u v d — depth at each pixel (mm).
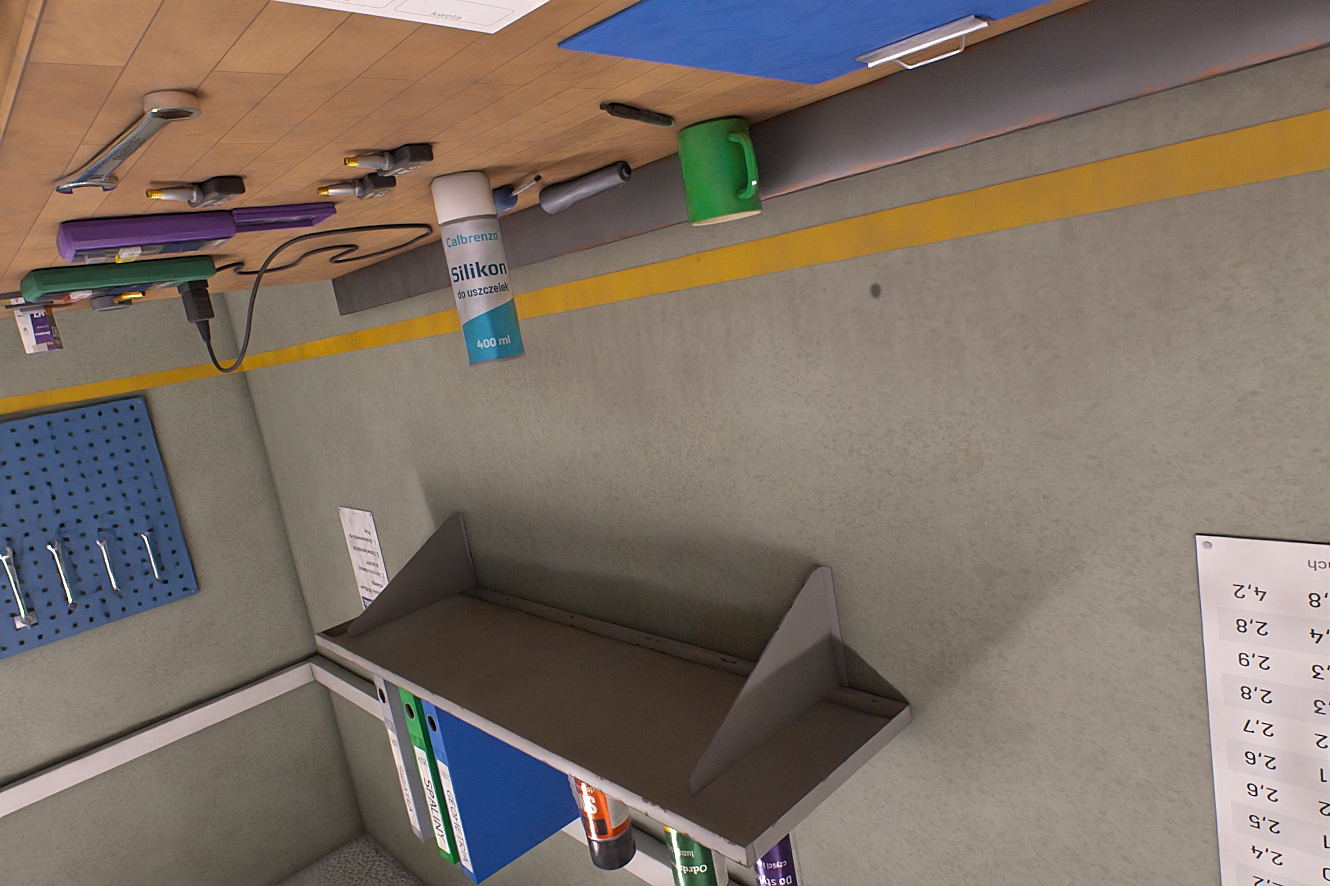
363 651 1500
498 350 889
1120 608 757
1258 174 606
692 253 1035
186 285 1123
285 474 2424
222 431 2429
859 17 562
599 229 1117
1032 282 743
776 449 1014
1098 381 723
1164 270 665
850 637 1001
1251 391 643
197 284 1127
